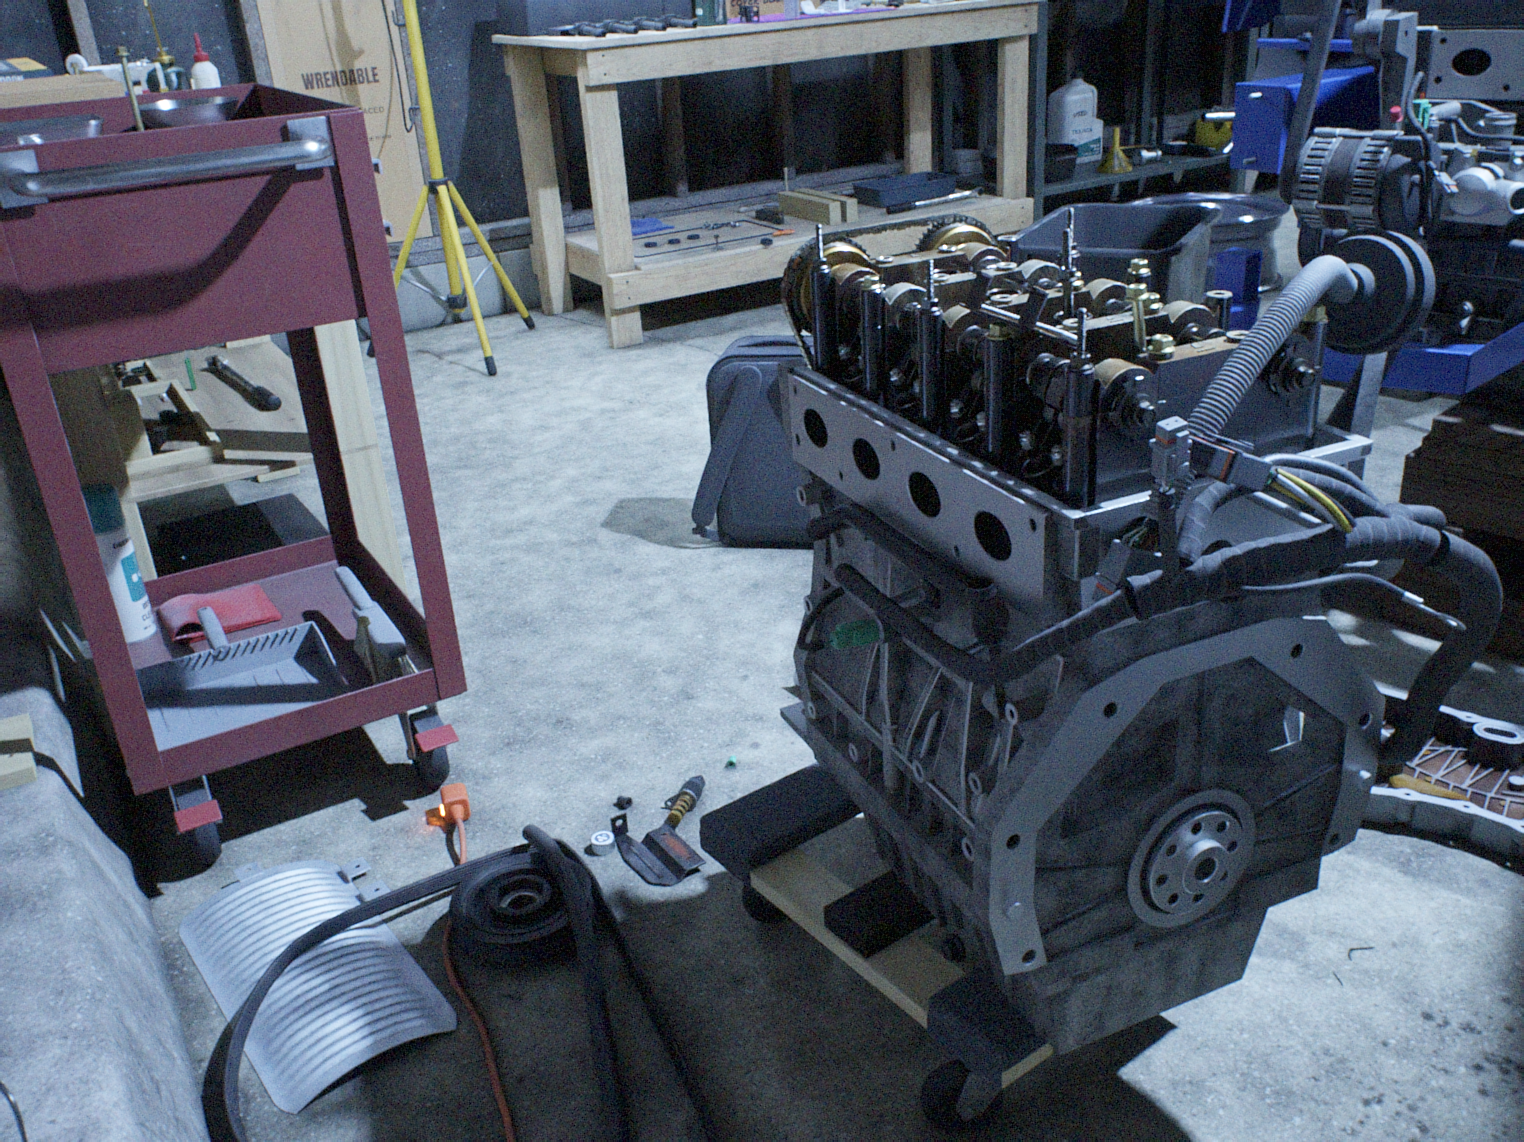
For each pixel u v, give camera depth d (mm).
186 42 3596
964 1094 1196
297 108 1696
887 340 1130
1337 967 1392
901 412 1137
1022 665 870
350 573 1936
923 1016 1218
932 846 1169
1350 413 1085
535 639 2178
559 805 1747
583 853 1650
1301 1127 1214
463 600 2329
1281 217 3838
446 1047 1370
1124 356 997
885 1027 1356
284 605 2028
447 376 3607
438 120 3986
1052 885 1004
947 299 1139
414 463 1611
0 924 1294
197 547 2534
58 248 1356
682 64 3530
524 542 2544
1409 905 1471
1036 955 1019
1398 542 836
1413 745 1064
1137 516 893
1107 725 961
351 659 1854
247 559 2093
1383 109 1863
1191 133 5377
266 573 2116
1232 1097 1249
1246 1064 1283
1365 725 1083
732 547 2460
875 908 1309
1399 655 1956
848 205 4020
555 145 4096
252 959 1487
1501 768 1673
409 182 3918
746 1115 1266
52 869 1369
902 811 1218
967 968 1425
